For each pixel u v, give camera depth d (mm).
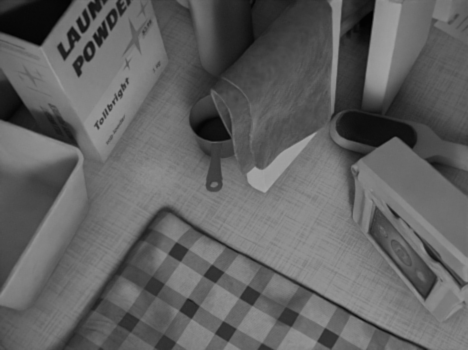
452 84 768
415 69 780
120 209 726
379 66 666
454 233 543
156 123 770
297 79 589
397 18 598
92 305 681
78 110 662
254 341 649
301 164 736
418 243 594
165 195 730
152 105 781
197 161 745
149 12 719
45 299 687
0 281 696
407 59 731
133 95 756
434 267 590
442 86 768
